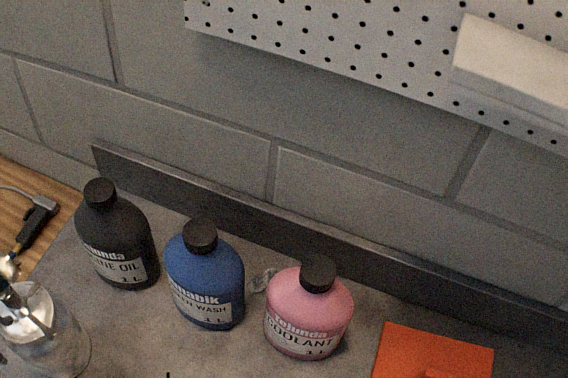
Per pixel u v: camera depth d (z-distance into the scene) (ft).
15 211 3.023
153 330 2.326
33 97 2.562
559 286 2.064
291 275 1.972
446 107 1.524
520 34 1.227
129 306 2.387
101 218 2.040
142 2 1.772
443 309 2.435
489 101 1.068
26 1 1.988
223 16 1.588
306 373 2.260
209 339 2.324
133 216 2.109
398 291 2.464
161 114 2.242
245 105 1.993
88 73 2.217
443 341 2.177
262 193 2.403
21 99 2.631
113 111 2.368
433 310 2.479
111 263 2.199
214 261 1.968
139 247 2.148
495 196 1.827
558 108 1.000
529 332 2.303
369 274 2.446
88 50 2.093
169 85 2.071
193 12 1.620
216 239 1.913
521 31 1.224
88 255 2.294
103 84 2.246
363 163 1.985
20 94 2.595
